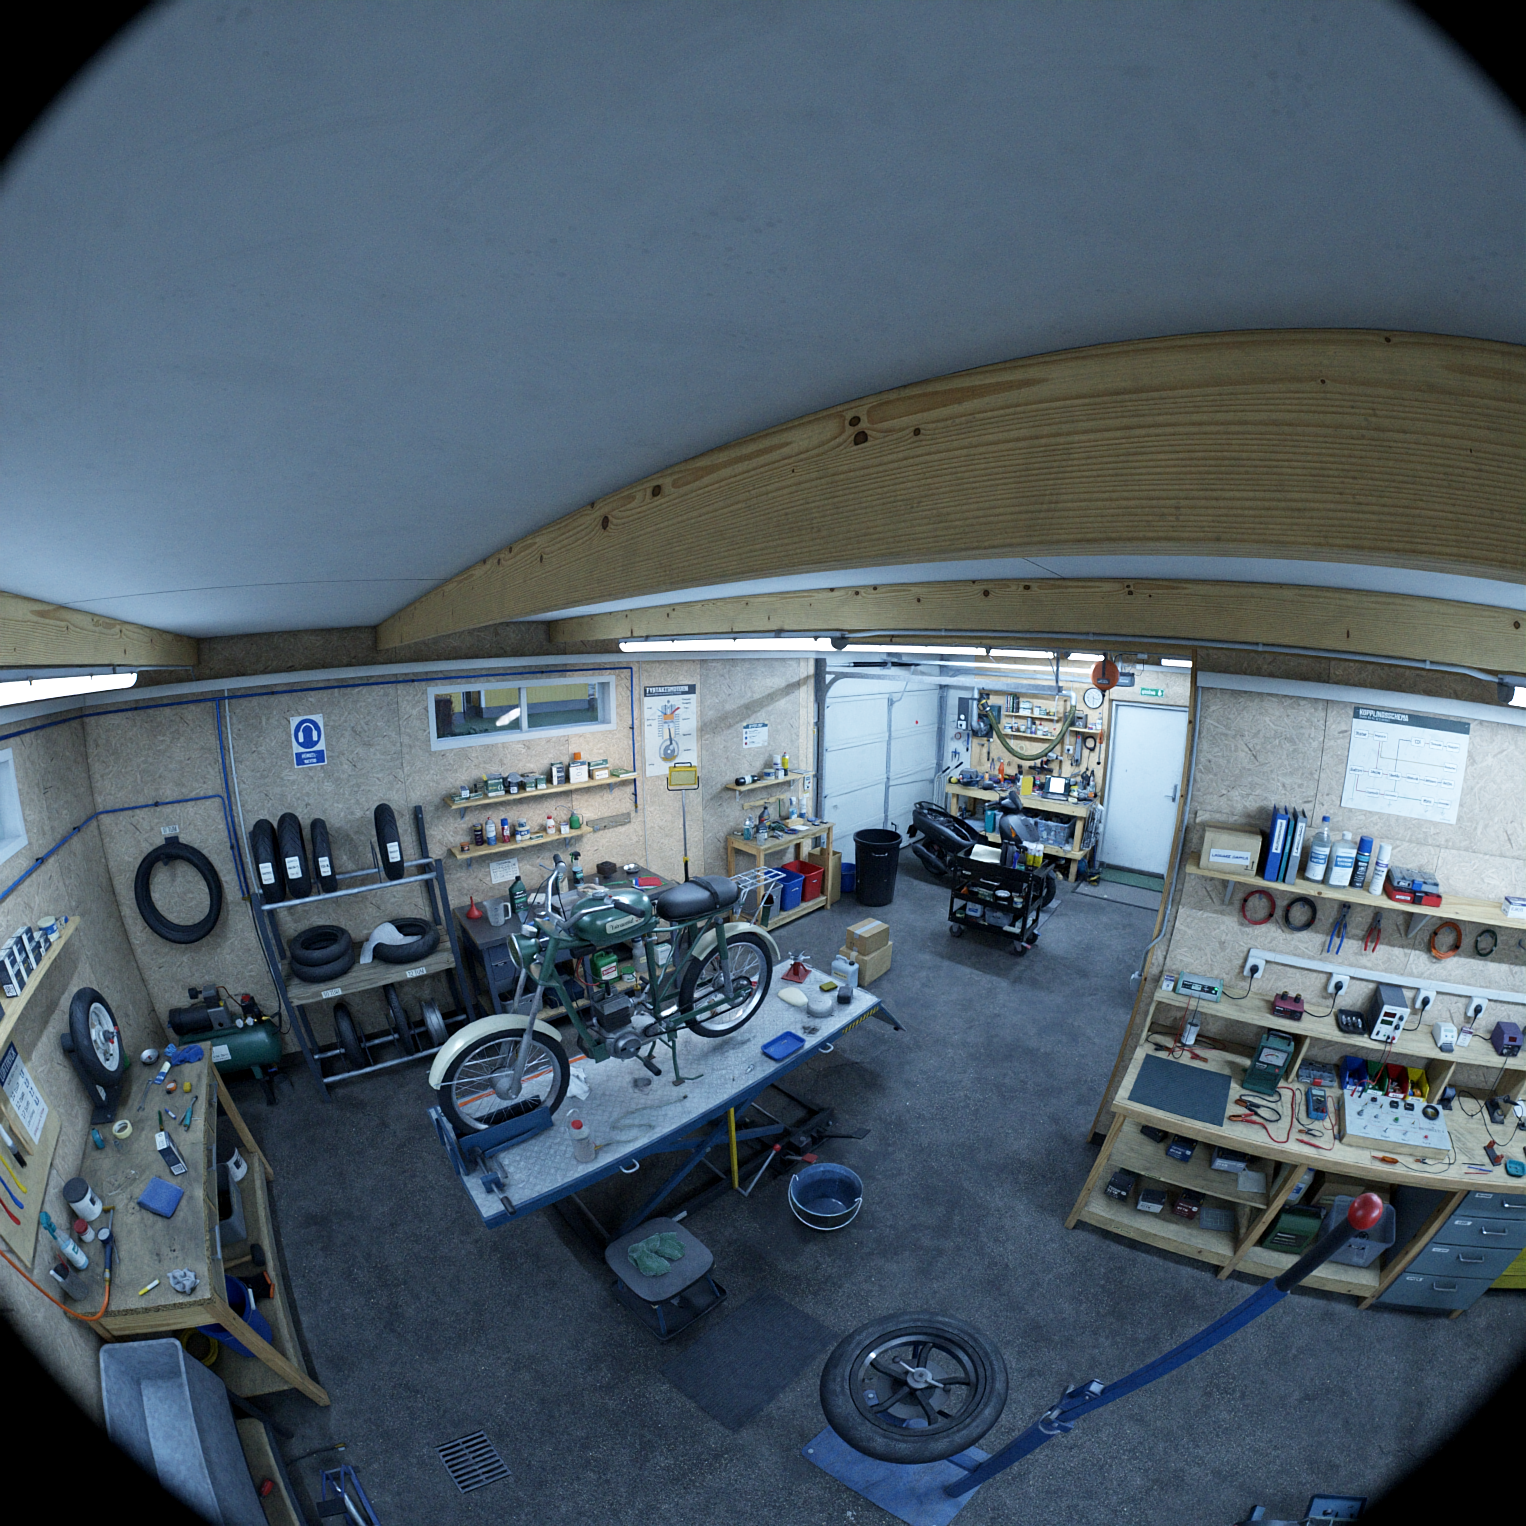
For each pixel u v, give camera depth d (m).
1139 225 0.164
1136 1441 0.646
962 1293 1.558
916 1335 0.903
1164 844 5.773
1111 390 0.290
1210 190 0.123
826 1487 0.734
